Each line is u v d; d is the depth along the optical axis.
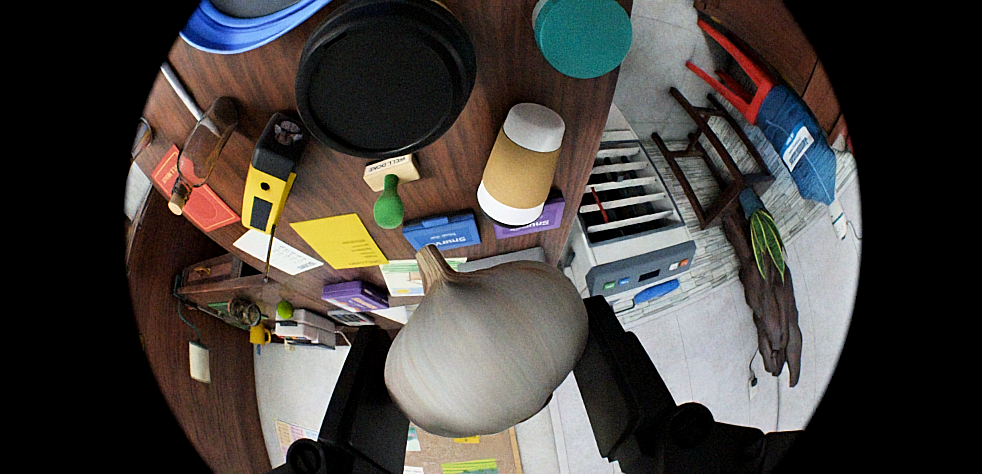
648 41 0.760
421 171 0.254
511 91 0.191
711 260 0.964
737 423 0.549
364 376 0.051
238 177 0.185
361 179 0.245
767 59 0.325
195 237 0.627
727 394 0.650
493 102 0.198
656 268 0.637
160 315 0.295
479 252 0.440
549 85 0.189
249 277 0.442
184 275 0.480
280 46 0.104
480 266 0.452
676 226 0.659
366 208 0.287
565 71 0.141
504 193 0.218
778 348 0.525
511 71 0.174
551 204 0.311
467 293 0.051
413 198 0.289
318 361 0.891
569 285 0.062
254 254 0.317
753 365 0.672
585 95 0.200
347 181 0.243
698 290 0.910
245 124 0.142
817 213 0.428
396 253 0.397
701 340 0.807
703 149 1.193
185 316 0.466
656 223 0.742
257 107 0.135
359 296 0.462
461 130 0.219
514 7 0.128
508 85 0.185
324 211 0.274
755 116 0.558
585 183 0.316
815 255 0.449
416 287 0.541
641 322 0.885
